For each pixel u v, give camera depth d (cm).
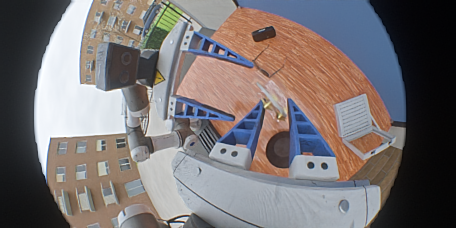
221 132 59.5
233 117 10.9
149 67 8.8
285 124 39.6
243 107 51.6
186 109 11.6
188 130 45.9
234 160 5.5
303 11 20.7
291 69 36.7
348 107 20.0
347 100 20.0
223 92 58.5
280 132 36.9
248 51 48.7
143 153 25.5
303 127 5.9
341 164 21.2
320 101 29.7
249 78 49.3
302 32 30.0
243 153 5.7
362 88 15.0
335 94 24.9
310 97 32.5
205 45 9.4
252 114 9.5
